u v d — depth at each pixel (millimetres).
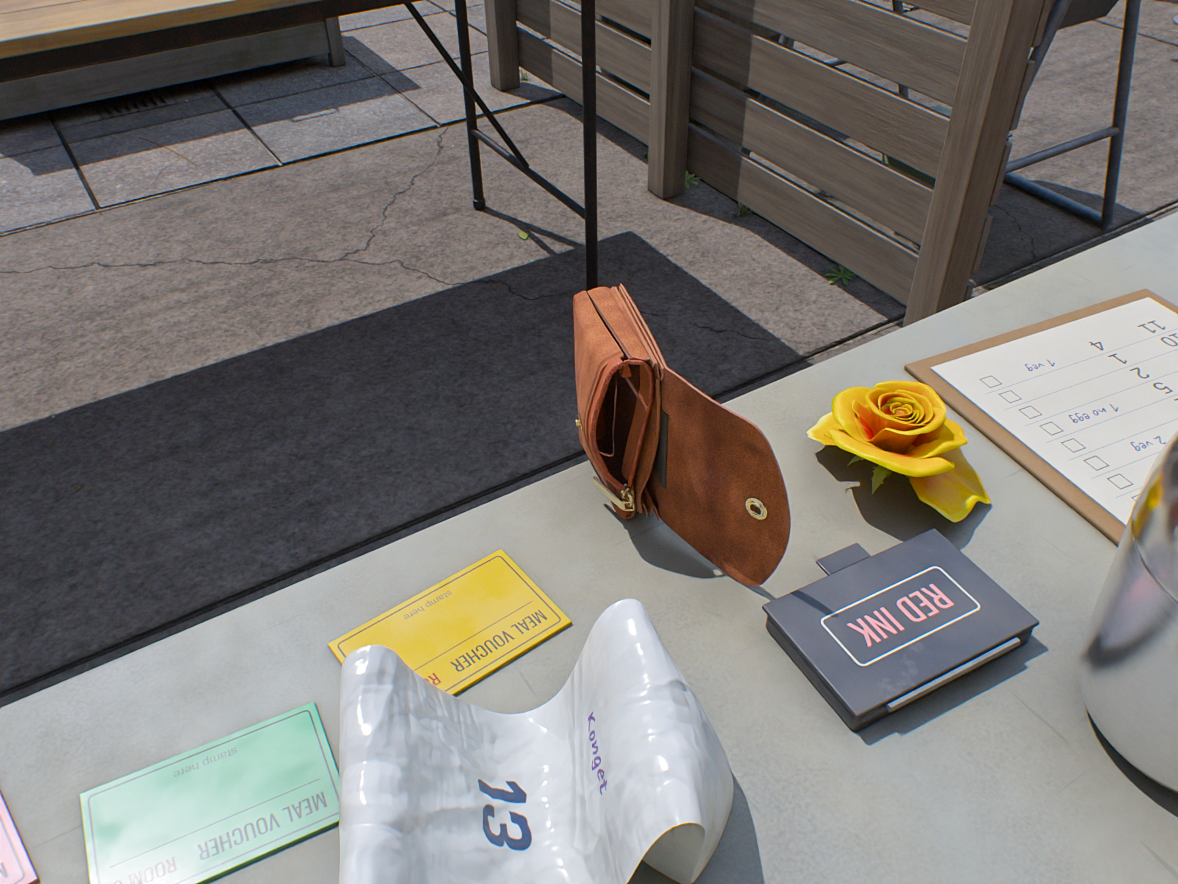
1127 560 405
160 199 2512
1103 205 2281
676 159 2416
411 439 1774
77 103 2881
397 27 3517
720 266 2217
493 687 477
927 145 1783
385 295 2147
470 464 1717
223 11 1333
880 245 1972
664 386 491
